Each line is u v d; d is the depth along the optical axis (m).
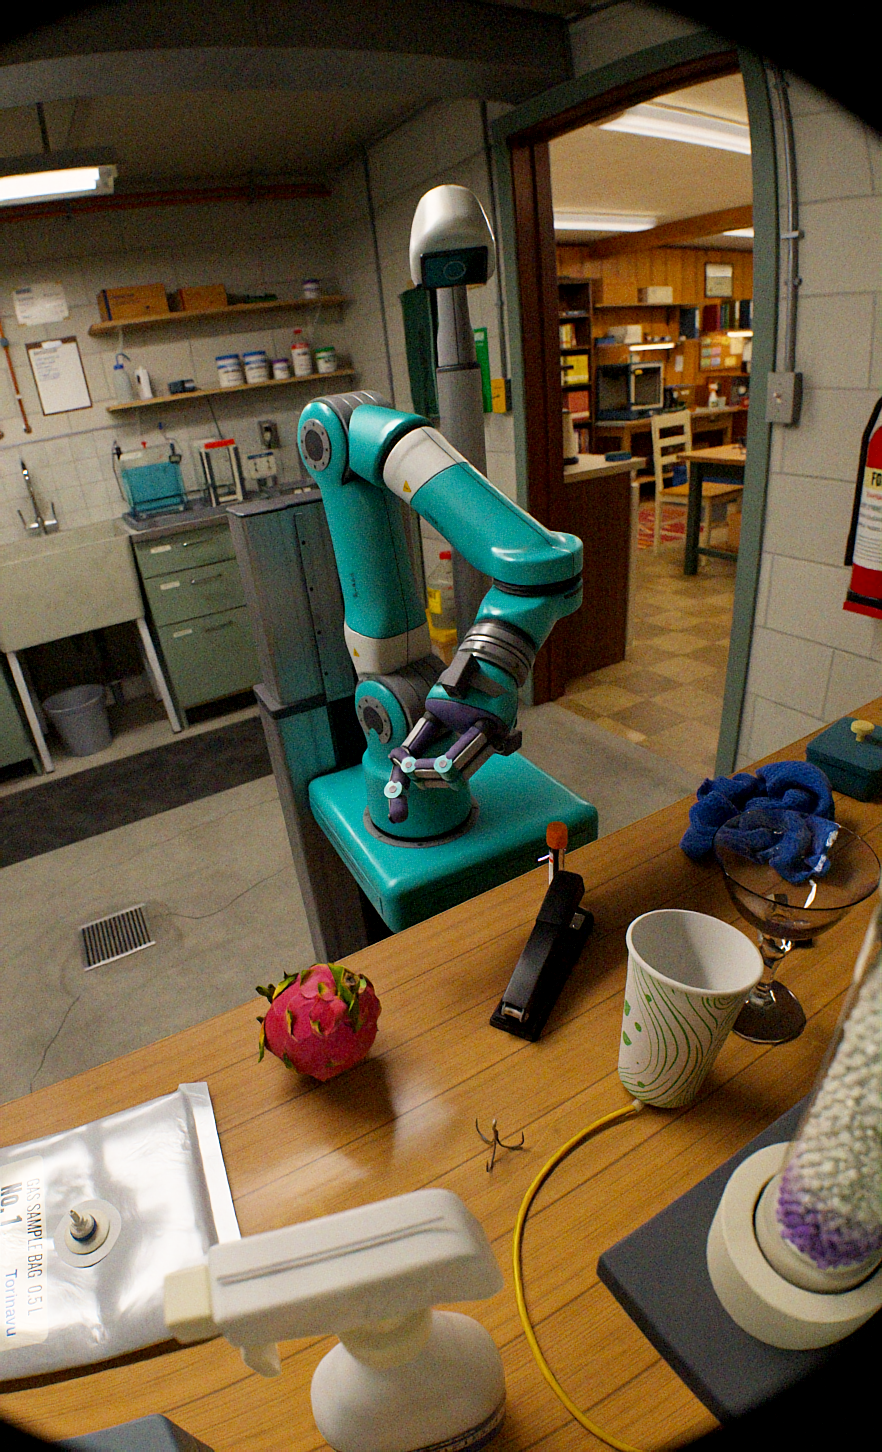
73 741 2.923
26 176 1.702
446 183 2.259
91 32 1.157
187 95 1.875
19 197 1.791
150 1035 1.589
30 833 2.452
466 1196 0.389
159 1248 0.368
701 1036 0.378
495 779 0.914
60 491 2.992
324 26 1.343
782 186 1.300
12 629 2.576
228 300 3.000
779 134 1.244
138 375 2.893
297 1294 0.170
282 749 0.947
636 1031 0.405
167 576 2.771
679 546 4.781
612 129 2.616
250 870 2.112
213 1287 0.173
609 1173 0.388
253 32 1.292
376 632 0.727
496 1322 0.324
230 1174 0.418
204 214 2.811
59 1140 0.439
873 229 1.172
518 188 1.998
